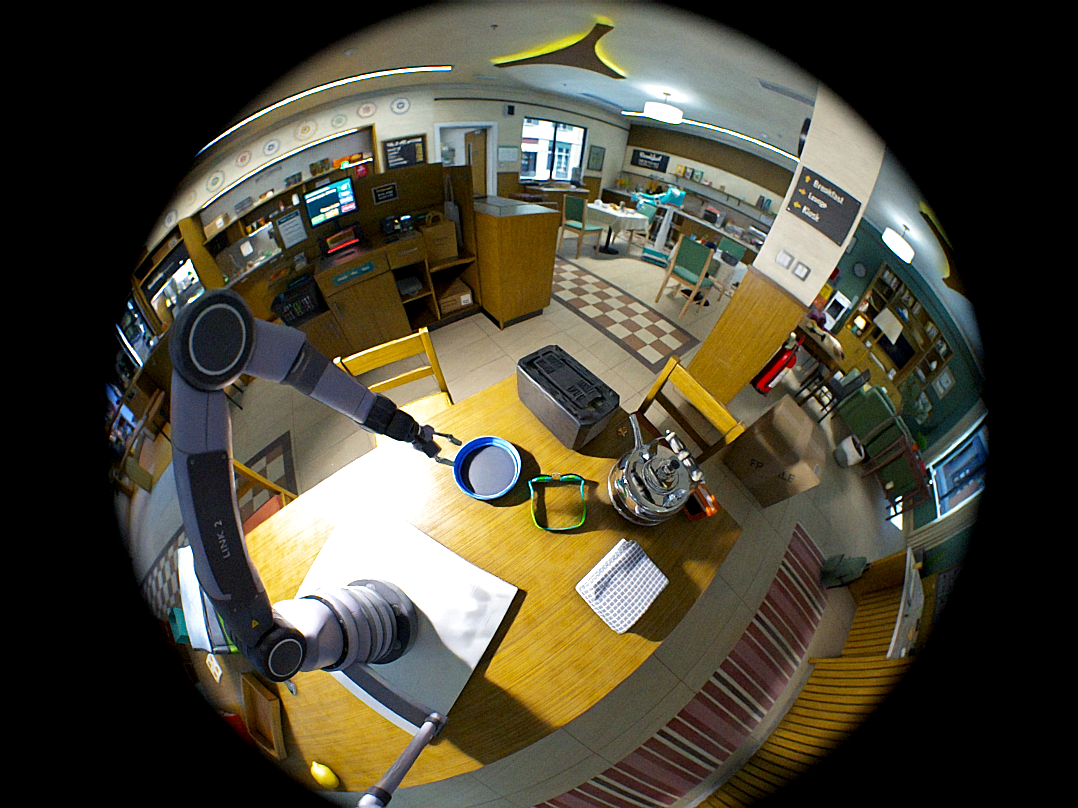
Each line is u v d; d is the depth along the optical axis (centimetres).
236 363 10.6
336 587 30.3
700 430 174.5
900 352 160.6
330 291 121.2
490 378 184.4
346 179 94.8
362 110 109.8
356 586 37.1
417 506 58.1
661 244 341.0
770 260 89.2
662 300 287.0
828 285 234.9
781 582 109.2
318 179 158.3
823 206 46.2
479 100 185.9
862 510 136.9
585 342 218.1
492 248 158.5
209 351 7.6
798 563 115.4
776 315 102.5
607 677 39.0
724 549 56.9
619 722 69.3
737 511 139.4
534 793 36.7
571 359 68.7
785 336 103.6
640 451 58.8
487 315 224.9
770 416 133.0
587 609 48.4
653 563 50.0
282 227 89.8
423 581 47.1
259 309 193.7
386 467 62.8
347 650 21.6
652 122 284.8
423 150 222.3
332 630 21.3
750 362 130.4
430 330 209.9
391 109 134.0
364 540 49.9
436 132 206.4
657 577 47.9
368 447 143.7
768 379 134.6
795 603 98.8
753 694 66.3
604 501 63.5
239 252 137.3
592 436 67.2
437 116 182.8
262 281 174.5
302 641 15.2
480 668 38.7
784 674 68.8
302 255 115.4
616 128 326.4
